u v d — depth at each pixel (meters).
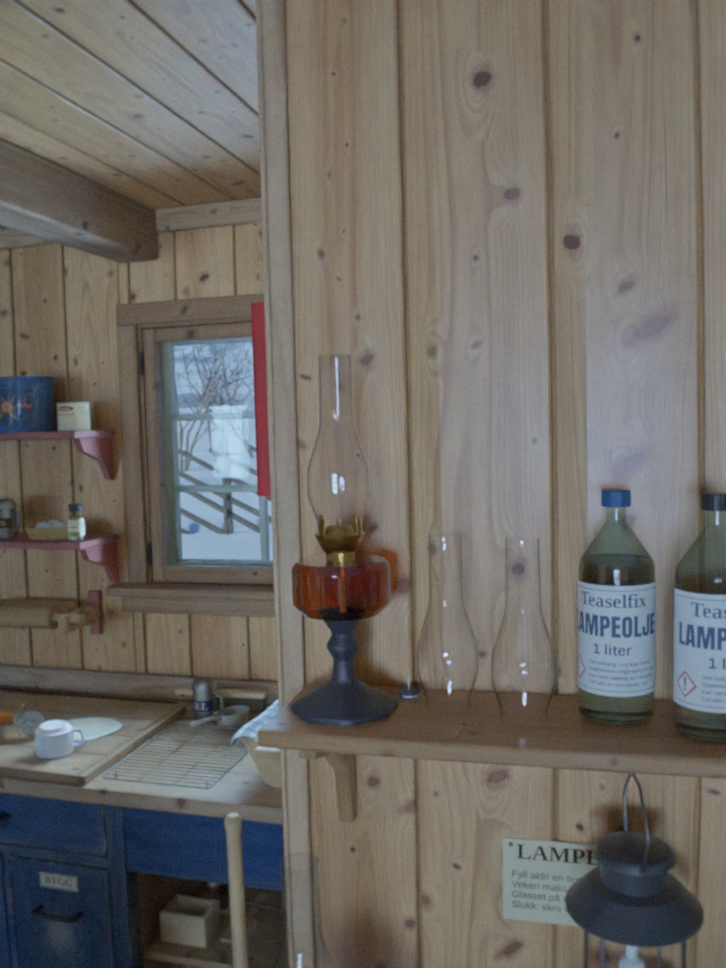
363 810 1.136
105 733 2.154
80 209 2.044
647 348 0.998
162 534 2.495
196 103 1.626
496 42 1.014
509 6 1.007
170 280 2.423
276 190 1.092
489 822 1.092
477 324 1.047
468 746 0.896
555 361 1.034
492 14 1.013
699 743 0.876
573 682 1.053
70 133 1.761
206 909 2.079
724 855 1.020
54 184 1.942
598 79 0.988
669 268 0.985
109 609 2.558
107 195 2.160
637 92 0.978
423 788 1.117
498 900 1.097
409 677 1.105
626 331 1.003
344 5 1.058
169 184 2.166
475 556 1.071
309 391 1.110
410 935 1.133
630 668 0.925
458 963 1.118
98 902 1.936
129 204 2.265
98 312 2.490
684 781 1.025
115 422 2.503
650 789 1.037
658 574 1.015
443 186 1.045
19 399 2.362
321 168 1.082
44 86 1.516
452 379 1.061
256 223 2.344
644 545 1.017
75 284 2.503
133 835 1.898
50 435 2.323
